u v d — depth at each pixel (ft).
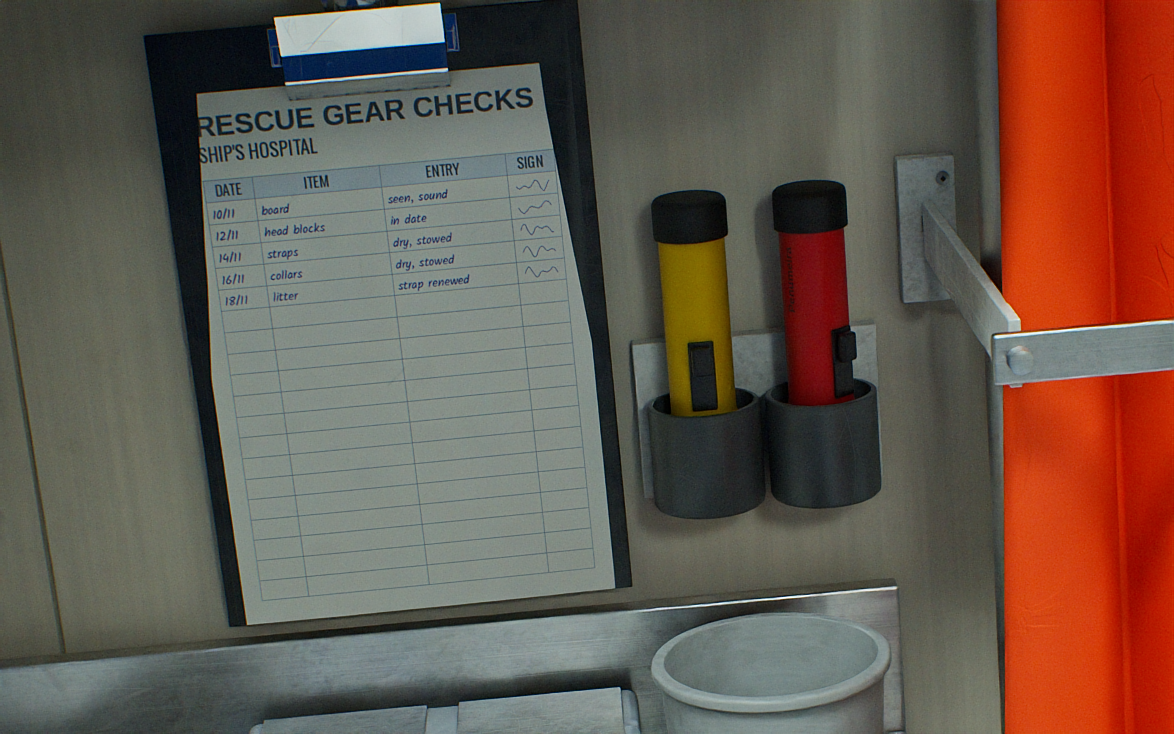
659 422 4.602
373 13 4.420
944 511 4.904
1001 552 4.390
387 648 4.821
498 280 4.648
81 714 4.816
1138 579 4.297
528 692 4.870
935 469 4.876
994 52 4.113
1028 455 3.982
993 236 4.213
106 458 4.749
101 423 4.728
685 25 4.585
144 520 4.791
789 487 4.646
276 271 4.613
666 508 4.652
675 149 4.652
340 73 4.481
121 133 4.569
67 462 4.746
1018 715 4.121
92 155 4.577
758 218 4.702
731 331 4.764
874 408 4.640
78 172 4.585
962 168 4.702
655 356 4.727
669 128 4.639
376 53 4.471
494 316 4.667
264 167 4.555
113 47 4.522
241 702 4.833
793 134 4.659
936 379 4.822
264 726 4.758
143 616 4.849
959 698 5.025
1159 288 4.067
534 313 4.672
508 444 4.742
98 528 4.790
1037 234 3.875
